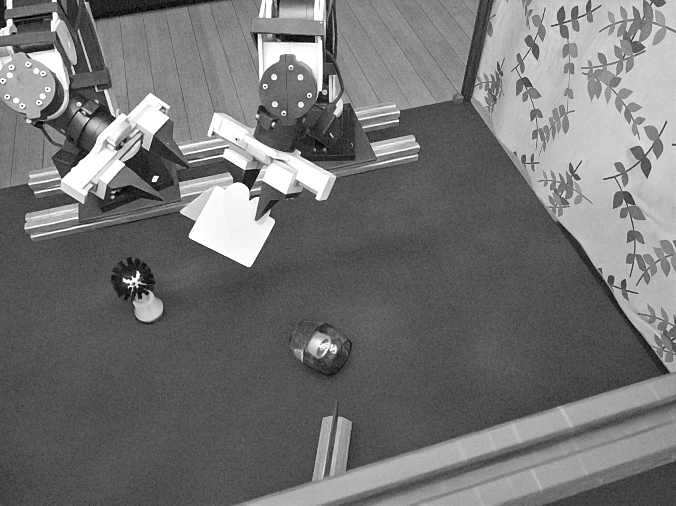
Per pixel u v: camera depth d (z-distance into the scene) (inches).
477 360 33.95
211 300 36.90
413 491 5.70
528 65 39.91
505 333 35.08
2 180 90.40
